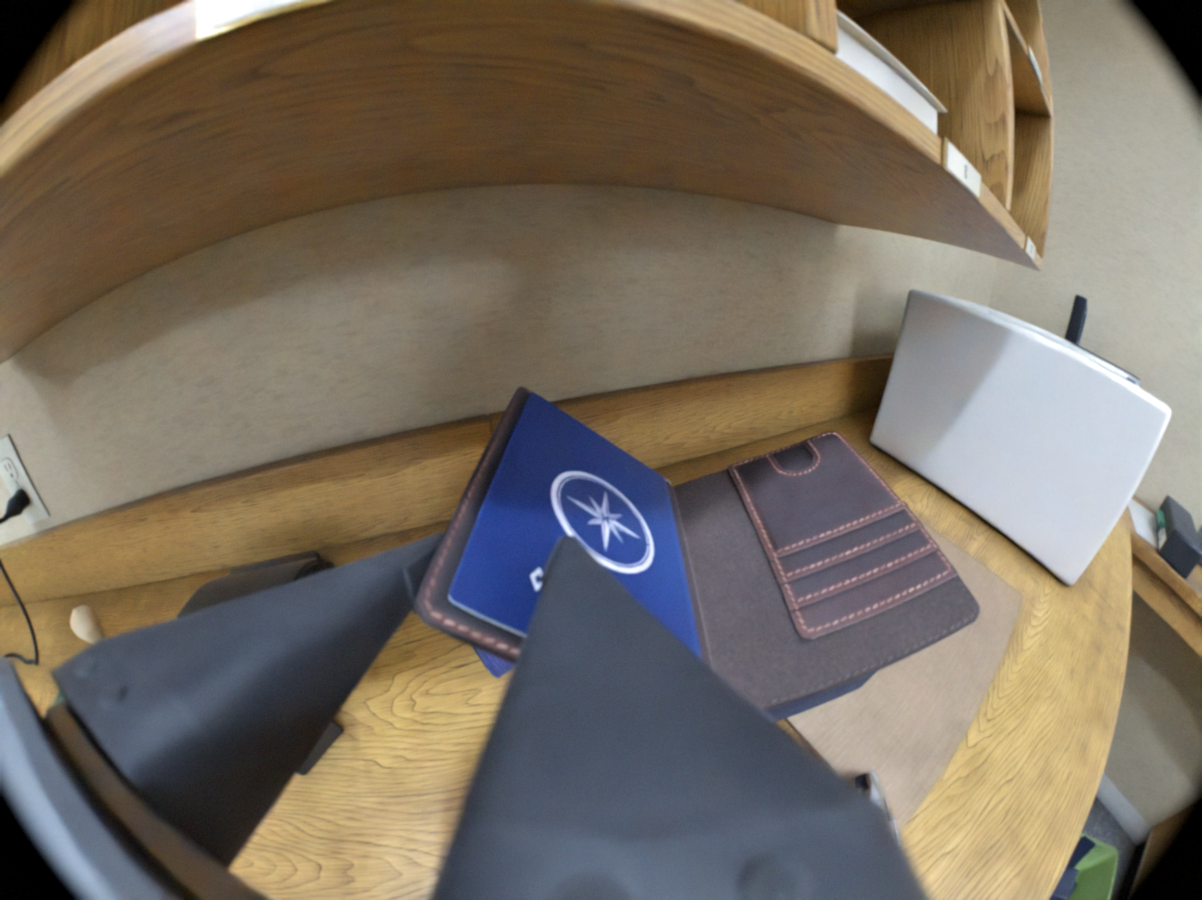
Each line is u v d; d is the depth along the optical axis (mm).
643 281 352
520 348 338
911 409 413
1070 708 120
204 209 93
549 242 301
